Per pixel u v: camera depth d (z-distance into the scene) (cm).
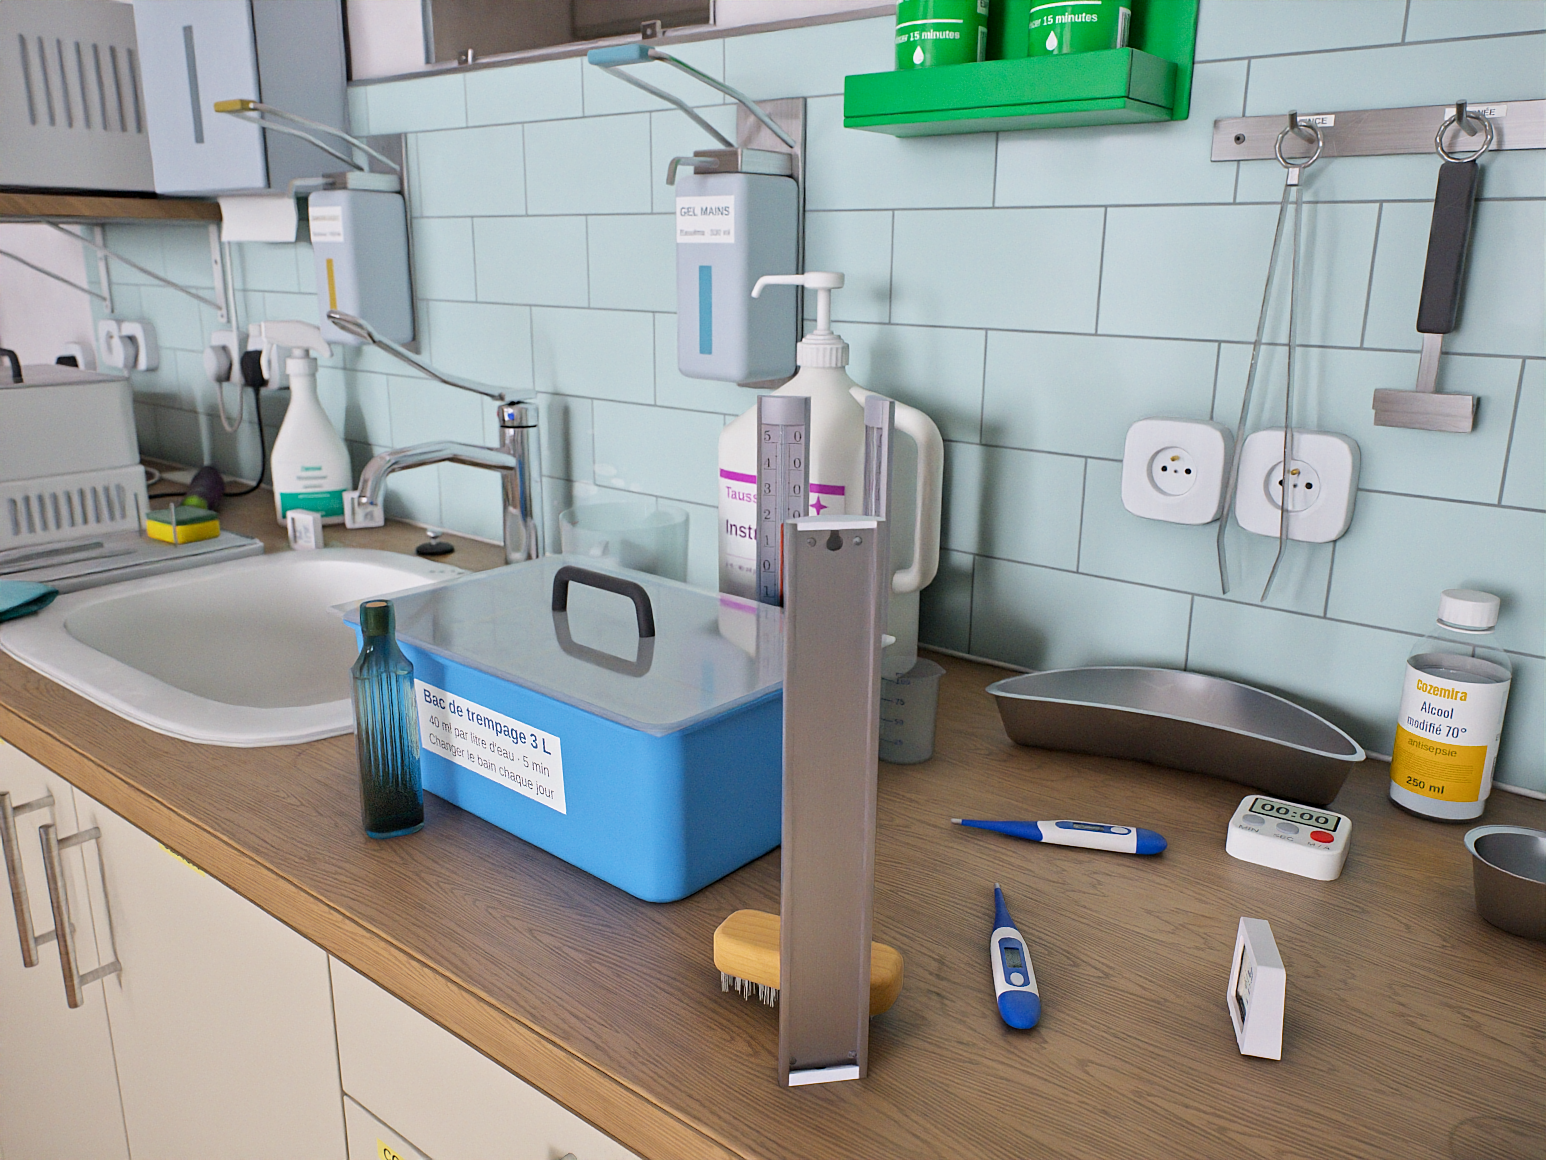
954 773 85.7
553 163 131.5
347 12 150.9
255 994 86.8
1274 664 92.6
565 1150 65.1
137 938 99.6
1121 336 95.0
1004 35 95.6
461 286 145.7
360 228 143.5
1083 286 96.2
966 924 66.4
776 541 90.7
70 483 144.2
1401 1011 59.1
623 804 66.8
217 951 89.6
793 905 51.5
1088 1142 50.1
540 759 71.1
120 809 85.5
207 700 95.6
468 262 144.0
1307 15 82.3
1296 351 87.0
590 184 128.6
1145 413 95.1
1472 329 79.8
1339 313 84.7
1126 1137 50.5
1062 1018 58.3
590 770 68.1
